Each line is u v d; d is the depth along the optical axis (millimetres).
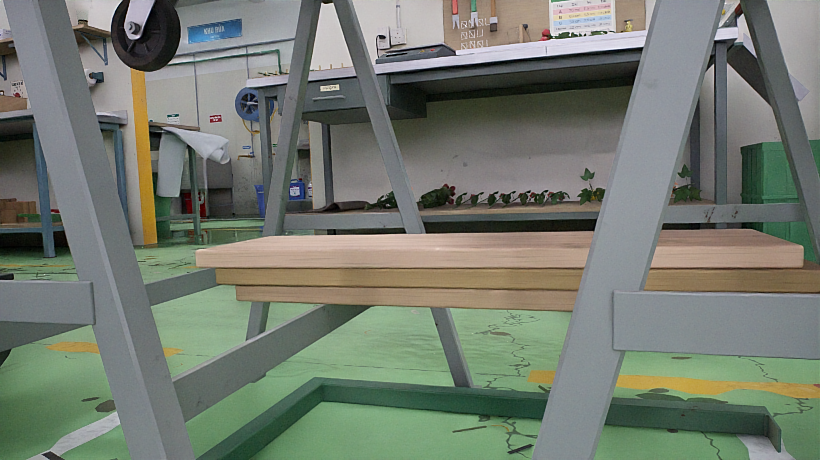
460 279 510
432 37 3173
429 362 1110
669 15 225
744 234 521
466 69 2398
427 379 1015
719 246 450
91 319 326
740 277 442
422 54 2458
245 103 7641
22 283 338
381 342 1265
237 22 7919
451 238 598
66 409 932
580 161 2999
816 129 2658
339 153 3410
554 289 487
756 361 1027
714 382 933
